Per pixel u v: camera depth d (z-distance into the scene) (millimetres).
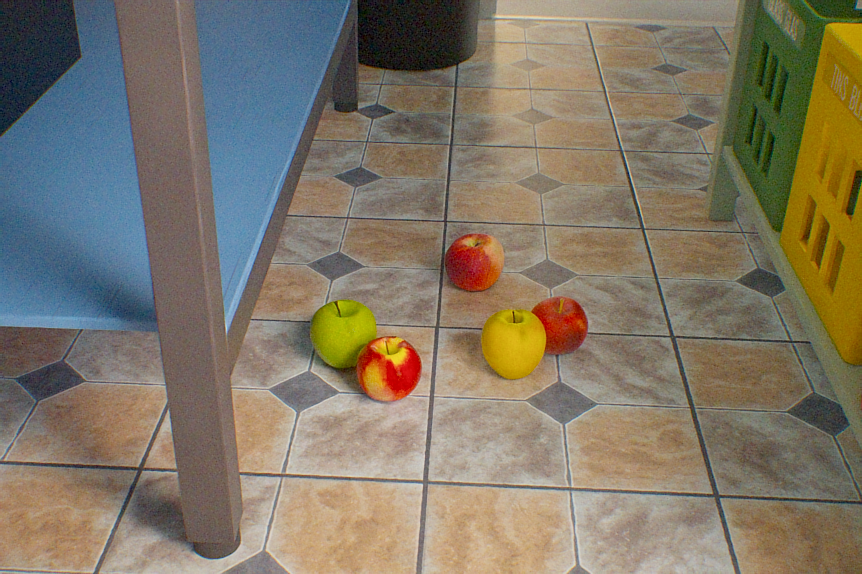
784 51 1299
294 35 1620
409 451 1136
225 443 930
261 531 1028
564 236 1570
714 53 2328
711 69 2235
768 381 1258
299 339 1321
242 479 1093
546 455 1134
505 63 2248
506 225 1598
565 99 2066
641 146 1870
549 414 1196
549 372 1267
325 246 1532
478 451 1138
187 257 829
